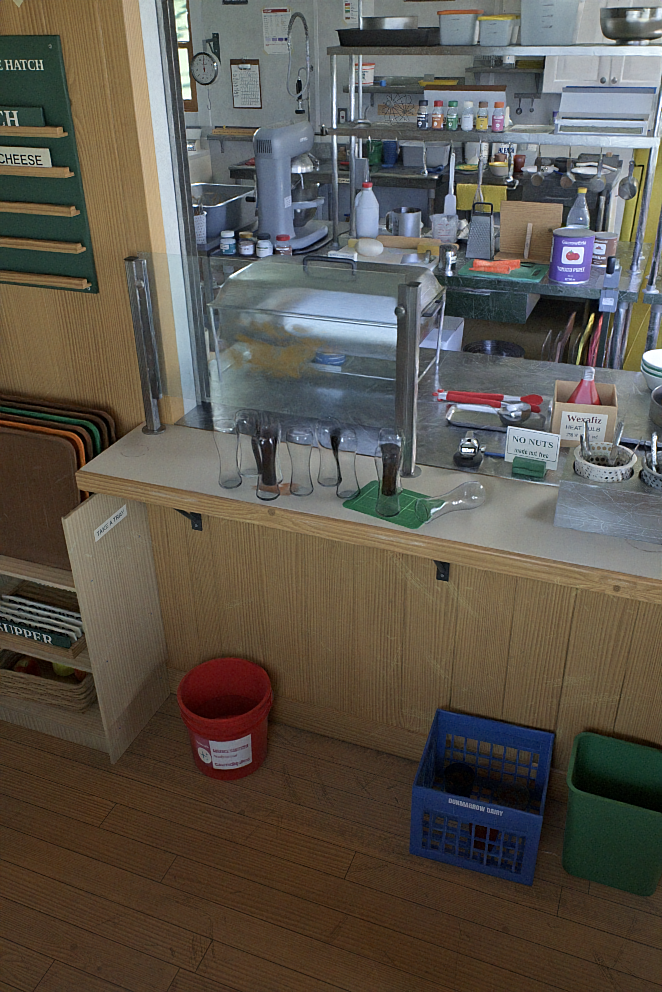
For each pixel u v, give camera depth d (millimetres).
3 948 1922
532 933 1932
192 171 6264
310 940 1926
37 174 1891
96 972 1870
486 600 2047
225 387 2348
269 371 2445
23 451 2081
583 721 2112
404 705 2310
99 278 2018
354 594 2190
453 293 3413
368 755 2398
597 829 1942
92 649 2182
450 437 2054
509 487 1837
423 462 1937
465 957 1886
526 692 2134
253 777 2336
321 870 2081
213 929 1953
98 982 1851
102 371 2148
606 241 3442
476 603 2062
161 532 2338
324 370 2366
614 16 3048
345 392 2303
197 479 1892
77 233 1966
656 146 3186
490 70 5308
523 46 3180
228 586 2342
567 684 2076
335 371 2356
